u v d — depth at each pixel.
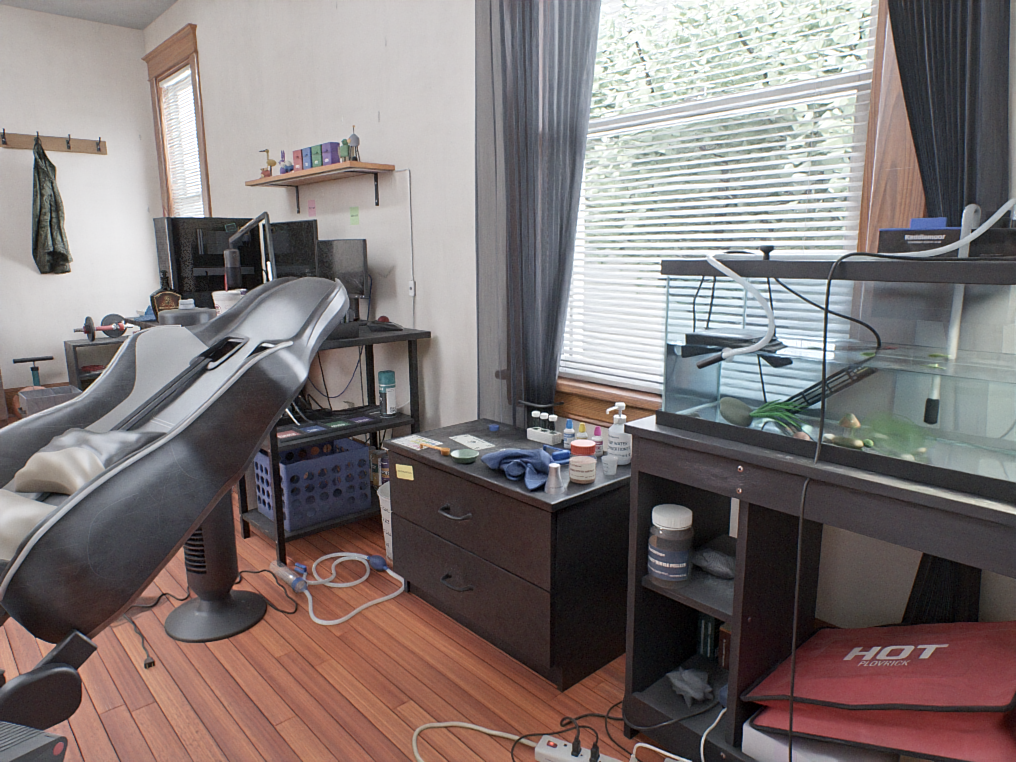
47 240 4.341
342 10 2.792
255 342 1.459
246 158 3.690
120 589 1.054
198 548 1.892
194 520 1.156
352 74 2.801
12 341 4.422
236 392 1.186
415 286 2.667
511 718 1.561
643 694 1.485
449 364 2.575
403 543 2.033
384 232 2.783
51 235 4.418
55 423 1.373
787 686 1.276
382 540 2.519
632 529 1.402
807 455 1.136
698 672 1.514
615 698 1.627
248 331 1.509
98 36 4.505
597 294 2.016
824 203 1.509
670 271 1.285
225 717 1.573
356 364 3.102
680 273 1.270
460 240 2.426
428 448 1.937
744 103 1.598
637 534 1.398
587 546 1.636
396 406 2.896
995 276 0.910
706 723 1.393
